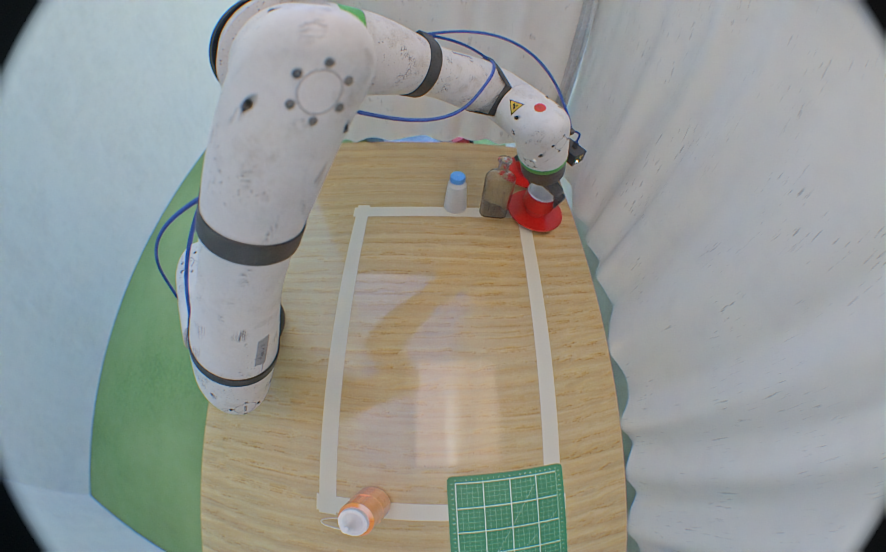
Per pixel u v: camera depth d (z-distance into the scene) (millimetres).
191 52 1495
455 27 622
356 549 364
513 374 567
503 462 475
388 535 387
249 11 136
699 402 320
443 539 390
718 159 304
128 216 1288
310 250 692
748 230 263
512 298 658
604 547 369
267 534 347
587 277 701
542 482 451
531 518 413
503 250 726
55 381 537
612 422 515
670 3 294
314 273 659
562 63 697
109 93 811
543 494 438
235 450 429
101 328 1023
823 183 135
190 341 253
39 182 433
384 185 824
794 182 178
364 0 543
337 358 560
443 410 523
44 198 497
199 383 284
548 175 558
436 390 543
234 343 245
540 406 534
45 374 467
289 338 571
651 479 376
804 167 159
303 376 533
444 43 665
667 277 449
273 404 494
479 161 908
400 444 483
